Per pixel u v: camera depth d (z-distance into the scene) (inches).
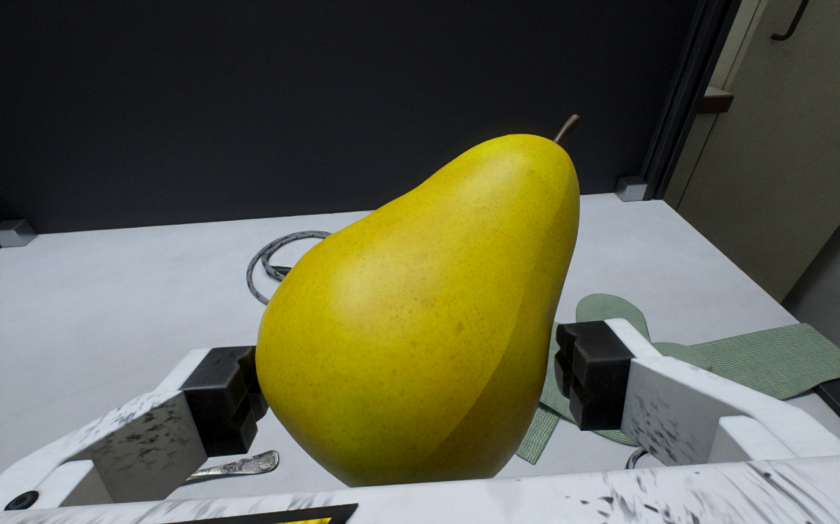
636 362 2.96
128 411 2.83
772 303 21.73
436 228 3.11
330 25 22.82
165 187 28.01
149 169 27.11
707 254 25.19
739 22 30.89
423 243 2.99
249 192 28.81
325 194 29.44
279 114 25.62
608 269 24.35
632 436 3.17
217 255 26.70
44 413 17.87
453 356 2.60
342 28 22.96
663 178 29.36
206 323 21.87
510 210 3.31
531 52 24.64
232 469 15.48
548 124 27.60
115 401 18.24
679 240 26.42
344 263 2.95
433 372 2.54
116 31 22.11
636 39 24.71
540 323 3.17
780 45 30.59
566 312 21.68
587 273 24.13
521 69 25.21
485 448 2.82
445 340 2.62
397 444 2.55
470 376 2.63
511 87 25.84
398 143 27.51
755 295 22.24
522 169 3.51
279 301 3.12
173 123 25.39
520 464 15.50
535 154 3.63
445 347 2.61
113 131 25.38
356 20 22.78
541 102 26.62
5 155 25.71
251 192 28.82
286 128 26.21
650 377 2.89
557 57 24.95
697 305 21.79
